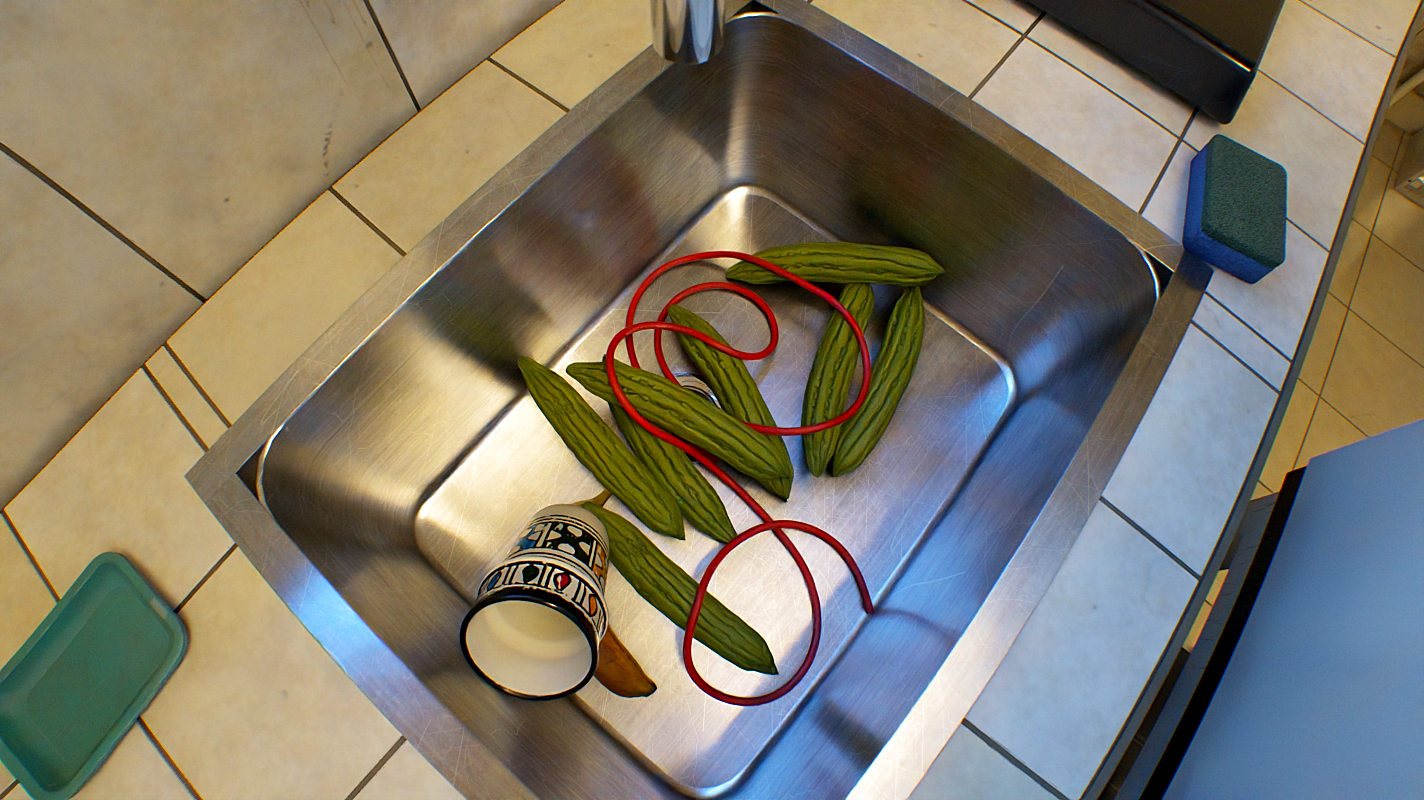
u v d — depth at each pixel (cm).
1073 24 48.0
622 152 49.0
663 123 50.9
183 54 30.2
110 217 32.1
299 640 33.2
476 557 54.4
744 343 61.4
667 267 63.4
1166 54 44.6
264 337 39.3
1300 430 126.6
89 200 30.5
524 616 45.6
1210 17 42.3
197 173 35.1
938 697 32.7
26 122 26.0
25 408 33.7
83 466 36.1
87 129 28.4
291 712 31.9
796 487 56.9
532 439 58.0
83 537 34.6
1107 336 46.4
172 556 34.5
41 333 32.2
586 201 49.3
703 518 53.2
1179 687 50.2
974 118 45.7
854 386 60.1
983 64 48.0
